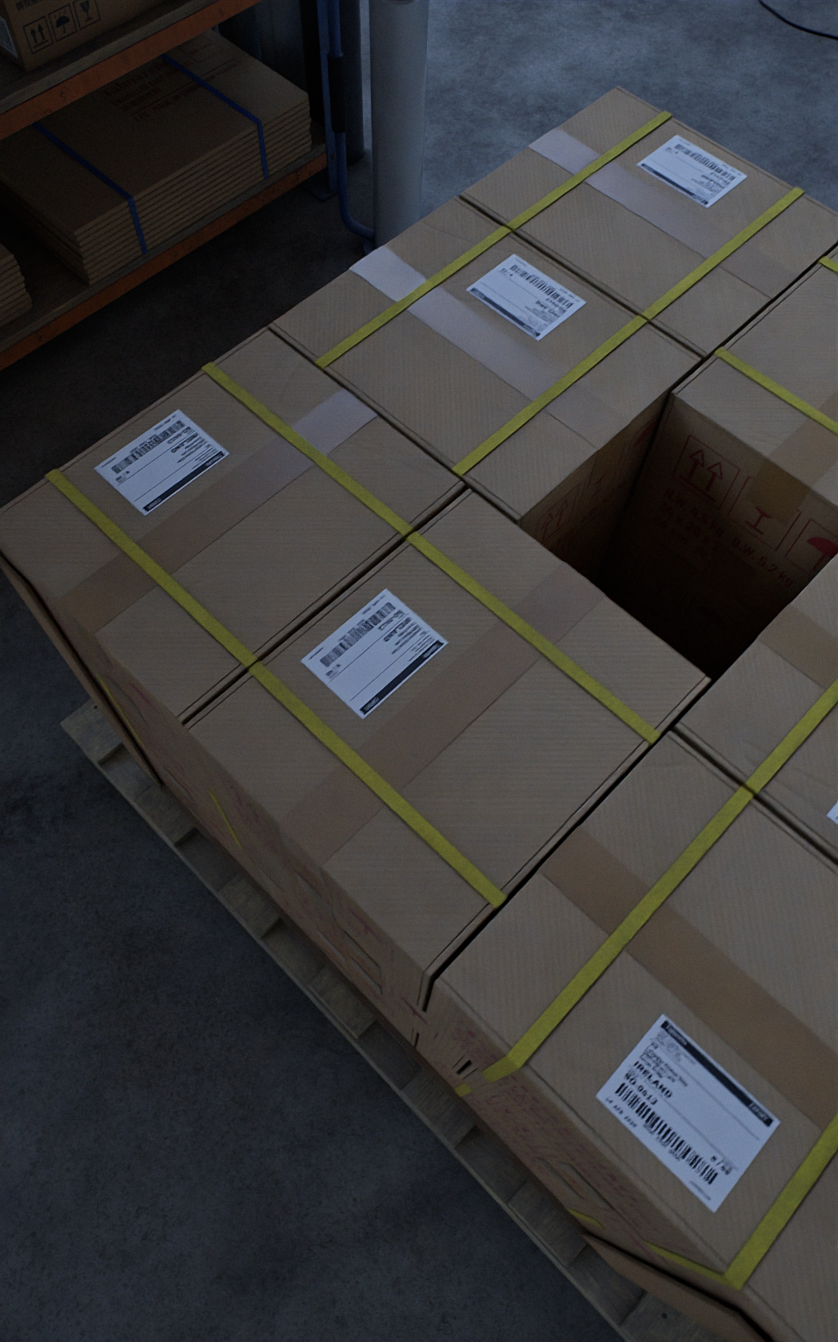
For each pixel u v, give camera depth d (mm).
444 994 659
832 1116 625
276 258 2029
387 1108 1303
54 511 827
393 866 694
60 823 1473
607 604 795
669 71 2339
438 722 745
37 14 1443
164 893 1428
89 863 1446
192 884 1435
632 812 715
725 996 657
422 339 924
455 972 662
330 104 1800
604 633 783
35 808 1483
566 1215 1123
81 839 1462
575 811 715
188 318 1947
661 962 667
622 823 711
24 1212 1241
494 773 727
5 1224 1234
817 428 883
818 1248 592
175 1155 1273
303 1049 1335
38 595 884
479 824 709
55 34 1482
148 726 952
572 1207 1059
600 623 787
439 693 756
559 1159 820
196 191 1853
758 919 682
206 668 762
